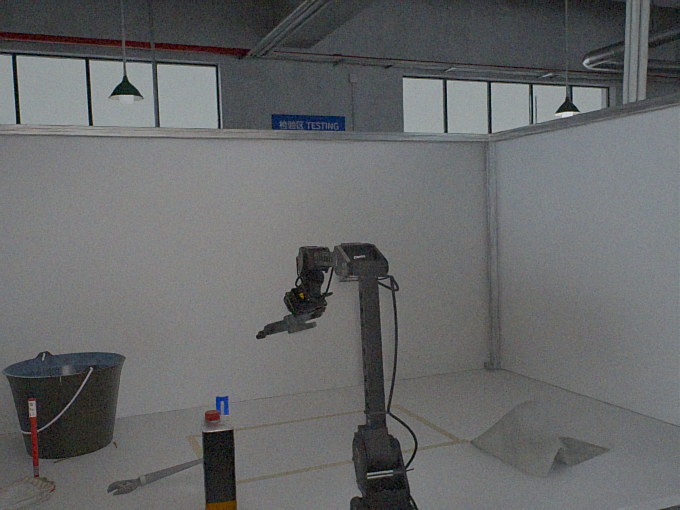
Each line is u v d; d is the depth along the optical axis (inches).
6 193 80.17
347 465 66.93
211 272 89.76
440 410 84.64
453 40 295.50
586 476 62.33
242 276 91.38
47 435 71.09
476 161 104.66
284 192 93.13
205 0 253.46
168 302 87.80
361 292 51.99
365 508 49.88
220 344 90.62
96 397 72.53
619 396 83.61
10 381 71.46
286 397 93.21
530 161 97.05
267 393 93.41
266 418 83.67
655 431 74.26
